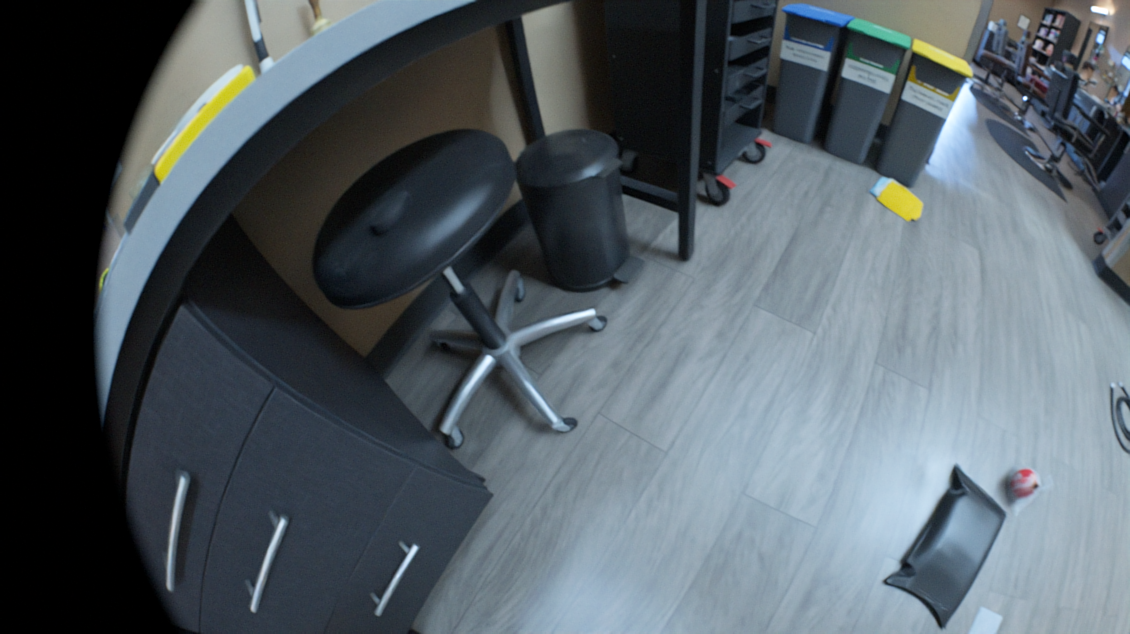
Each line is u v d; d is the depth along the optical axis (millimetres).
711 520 681
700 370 864
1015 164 1787
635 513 682
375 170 410
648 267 1031
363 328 689
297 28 197
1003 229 1292
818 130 1534
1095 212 1714
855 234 1156
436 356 847
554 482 705
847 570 619
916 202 1275
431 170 389
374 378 626
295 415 202
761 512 691
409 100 546
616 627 550
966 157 1663
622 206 873
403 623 402
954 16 894
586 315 827
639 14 732
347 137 453
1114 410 790
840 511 690
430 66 541
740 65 1042
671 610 577
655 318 938
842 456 757
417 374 814
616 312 944
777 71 1569
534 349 875
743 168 1330
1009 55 3846
